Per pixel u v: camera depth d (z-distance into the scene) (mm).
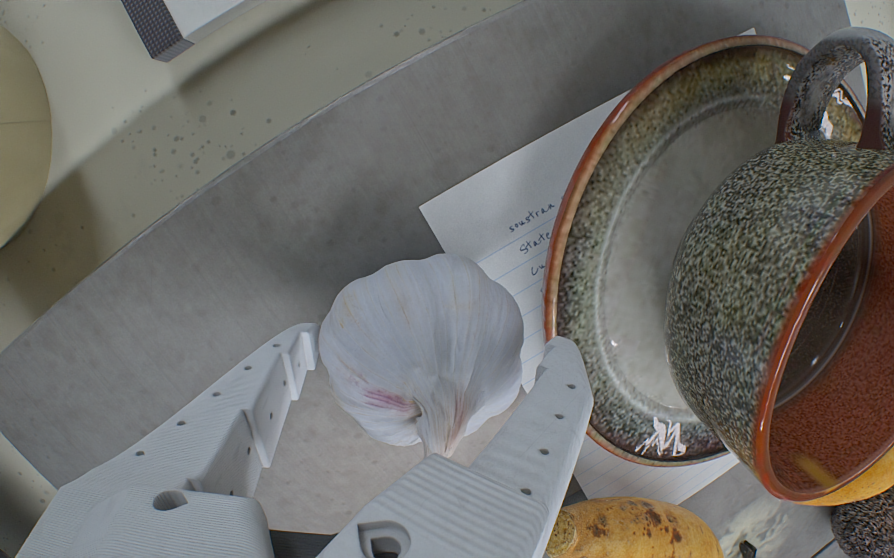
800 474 107
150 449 69
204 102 149
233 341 129
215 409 81
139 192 154
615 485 178
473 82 118
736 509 208
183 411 80
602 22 118
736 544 222
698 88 114
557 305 125
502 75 118
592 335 134
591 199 118
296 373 105
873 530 199
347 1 147
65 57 131
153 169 152
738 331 88
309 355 113
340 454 148
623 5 117
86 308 116
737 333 88
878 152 77
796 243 78
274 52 148
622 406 146
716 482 195
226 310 125
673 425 155
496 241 133
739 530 215
